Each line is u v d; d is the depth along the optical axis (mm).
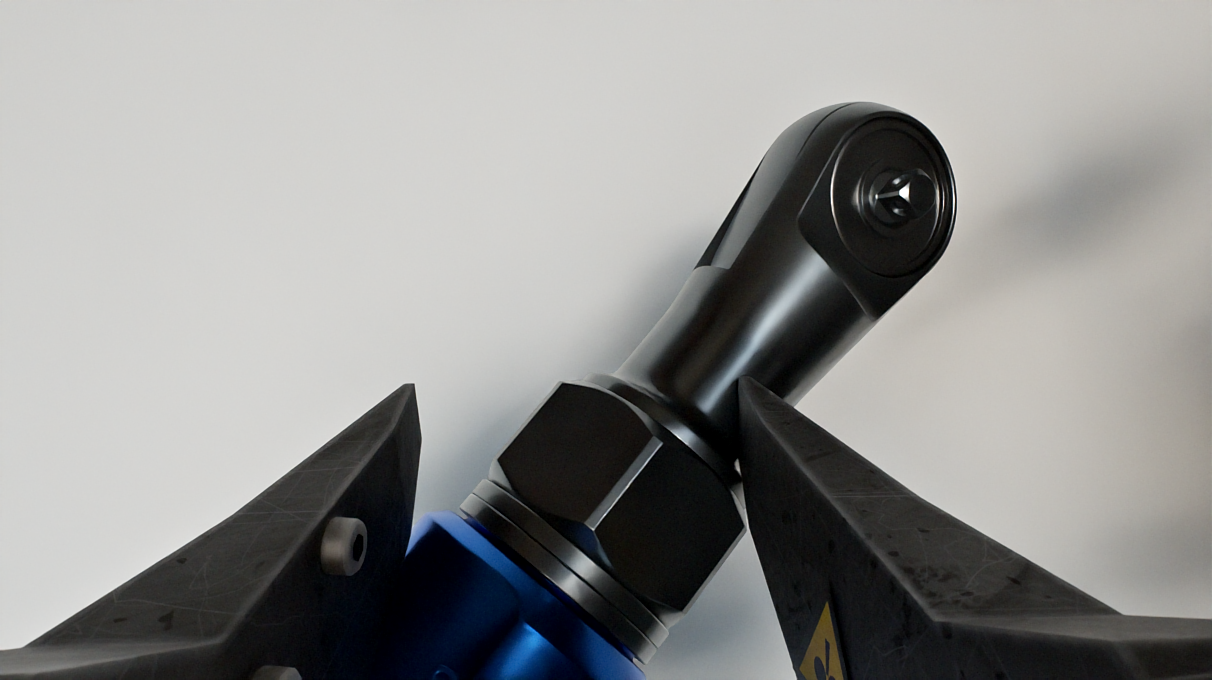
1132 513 251
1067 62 260
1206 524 253
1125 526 251
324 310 237
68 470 228
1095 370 253
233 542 85
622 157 247
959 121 256
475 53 246
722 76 251
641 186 247
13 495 227
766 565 114
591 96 247
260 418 233
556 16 248
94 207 234
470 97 245
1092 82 260
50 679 51
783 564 108
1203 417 255
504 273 242
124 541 228
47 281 231
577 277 243
